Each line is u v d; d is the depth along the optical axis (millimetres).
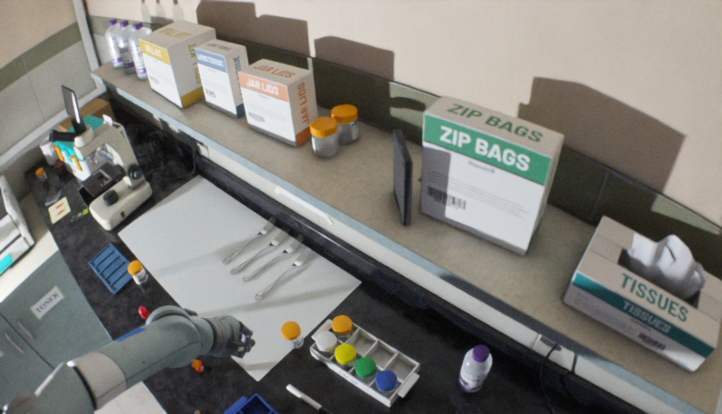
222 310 1032
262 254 1160
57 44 1427
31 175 1526
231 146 754
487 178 513
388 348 929
